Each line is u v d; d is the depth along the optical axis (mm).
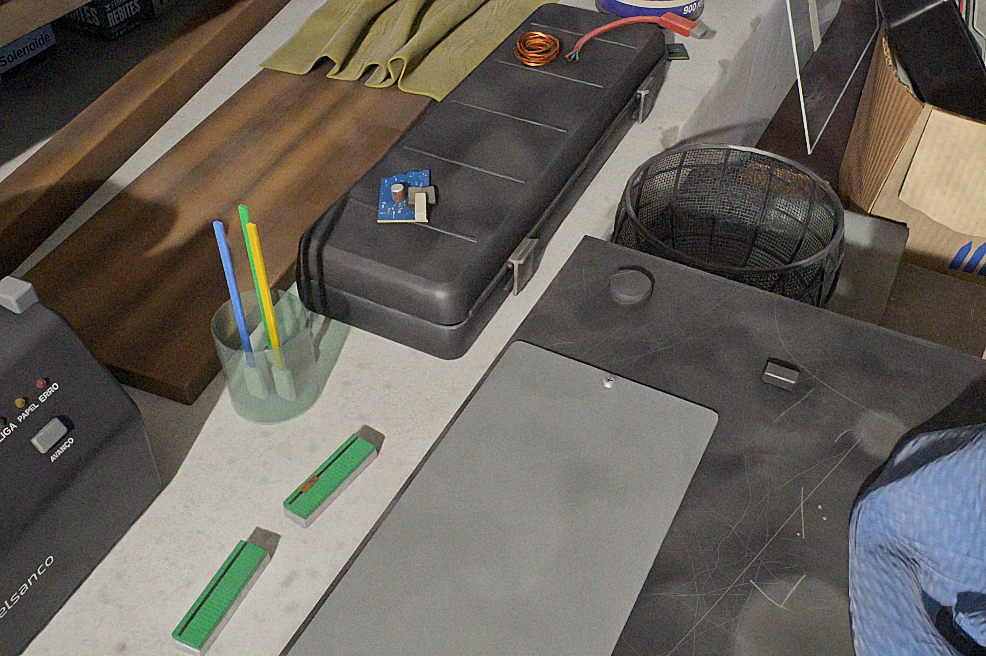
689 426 423
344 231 609
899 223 856
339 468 527
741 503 395
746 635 352
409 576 367
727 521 388
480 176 655
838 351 460
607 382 438
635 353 458
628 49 789
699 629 353
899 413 431
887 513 377
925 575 364
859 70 1257
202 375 577
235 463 544
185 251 655
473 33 885
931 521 375
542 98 731
